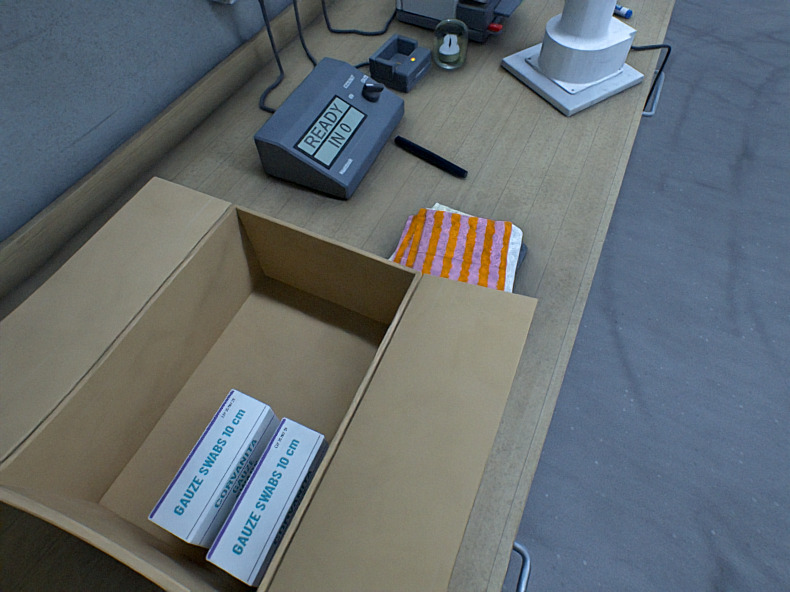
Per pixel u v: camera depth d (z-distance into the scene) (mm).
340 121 777
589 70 869
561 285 658
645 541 1231
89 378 440
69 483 464
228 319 624
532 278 665
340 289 604
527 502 1282
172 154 831
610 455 1348
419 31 1050
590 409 1425
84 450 465
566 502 1280
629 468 1327
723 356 1514
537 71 927
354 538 350
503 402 390
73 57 669
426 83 939
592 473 1321
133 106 781
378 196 763
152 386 525
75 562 488
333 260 554
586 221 724
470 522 492
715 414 1410
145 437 542
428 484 362
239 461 427
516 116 873
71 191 702
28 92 635
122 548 363
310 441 432
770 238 1784
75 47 667
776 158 2031
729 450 1354
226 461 423
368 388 427
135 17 731
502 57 985
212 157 825
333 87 806
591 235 708
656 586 1186
